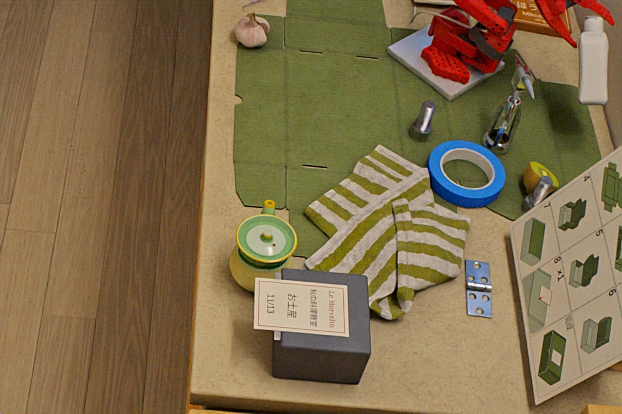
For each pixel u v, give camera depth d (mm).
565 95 1545
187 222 2403
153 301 2278
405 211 1357
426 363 1271
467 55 1516
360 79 1557
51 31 2787
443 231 1355
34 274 2320
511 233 1357
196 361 1275
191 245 2365
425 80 1551
